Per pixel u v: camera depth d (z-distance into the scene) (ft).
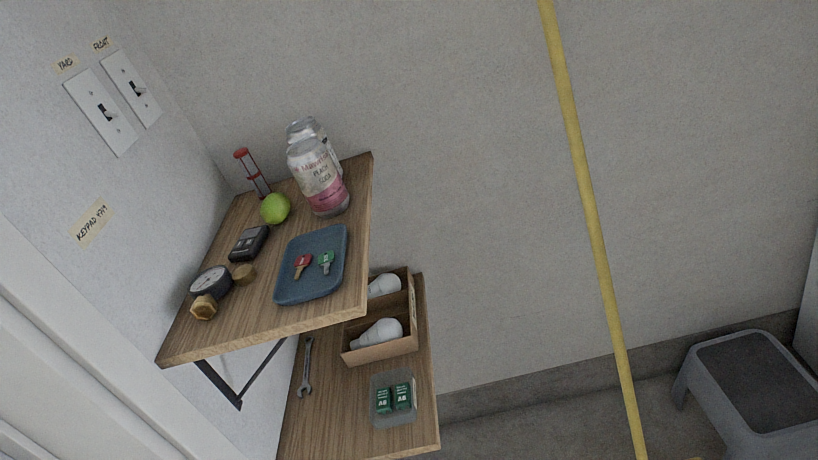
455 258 3.634
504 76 2.839
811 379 3.438
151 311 2.172
